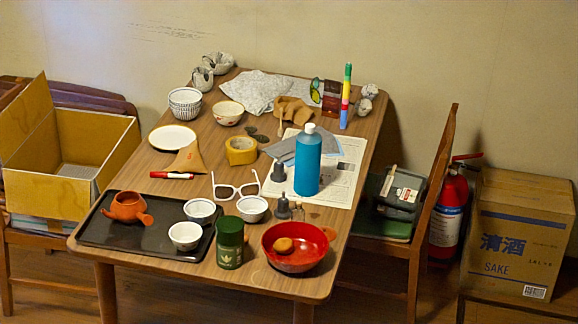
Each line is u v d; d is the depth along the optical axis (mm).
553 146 3079
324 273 2175
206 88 2966
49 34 3347
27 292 3089
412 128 3181
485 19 2871
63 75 3445
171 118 2825
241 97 2909
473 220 3041
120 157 2729
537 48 2884
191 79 3077
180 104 2740
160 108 3418
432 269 3314
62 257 3267
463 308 3129
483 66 2969
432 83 3055
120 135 2926
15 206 2613
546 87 2956
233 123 2771
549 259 3062
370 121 2875
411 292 2870
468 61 2972
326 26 3031
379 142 3252
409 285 2856
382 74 3084
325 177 2558
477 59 2960
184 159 2511
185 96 2837
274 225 2238
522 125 3062
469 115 3091
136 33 3245
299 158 2390
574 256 3328
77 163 3032
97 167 3016
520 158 3140
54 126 2926
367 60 3067
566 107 2980
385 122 3195
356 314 3071
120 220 2278
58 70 3436
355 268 3294
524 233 3023
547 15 2811
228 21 3117
